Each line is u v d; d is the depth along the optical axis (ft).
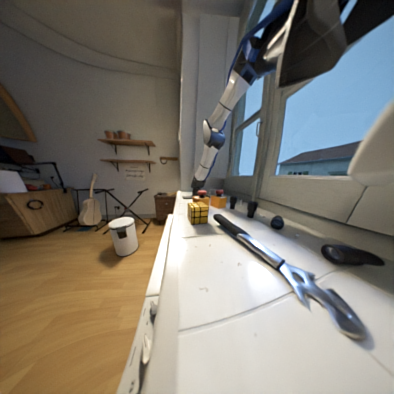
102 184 5.493
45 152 4.353
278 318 0.251
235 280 0.386
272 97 1.106
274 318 0.252
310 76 0.402
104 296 1.979
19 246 3.109
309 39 0.371
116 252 3.230
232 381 0.164
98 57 3.717
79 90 3.991
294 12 0.359
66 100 3.990
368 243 0.523
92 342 1.346
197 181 1.763
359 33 0.381
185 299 0.313
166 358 0.183
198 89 1.900
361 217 0.528
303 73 0.420
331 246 0.451
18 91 3.689
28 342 1.391
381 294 0.320
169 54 3.684
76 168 4.924
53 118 4.066
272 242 0.646
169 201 5.341
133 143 4.956
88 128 4.540
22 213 3.202
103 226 5.062
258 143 1.464
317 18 0.338
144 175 5.885
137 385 0.380
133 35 3.153
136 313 1.769
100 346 1.316
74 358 1.245
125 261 3.066
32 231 3.421
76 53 3.627
